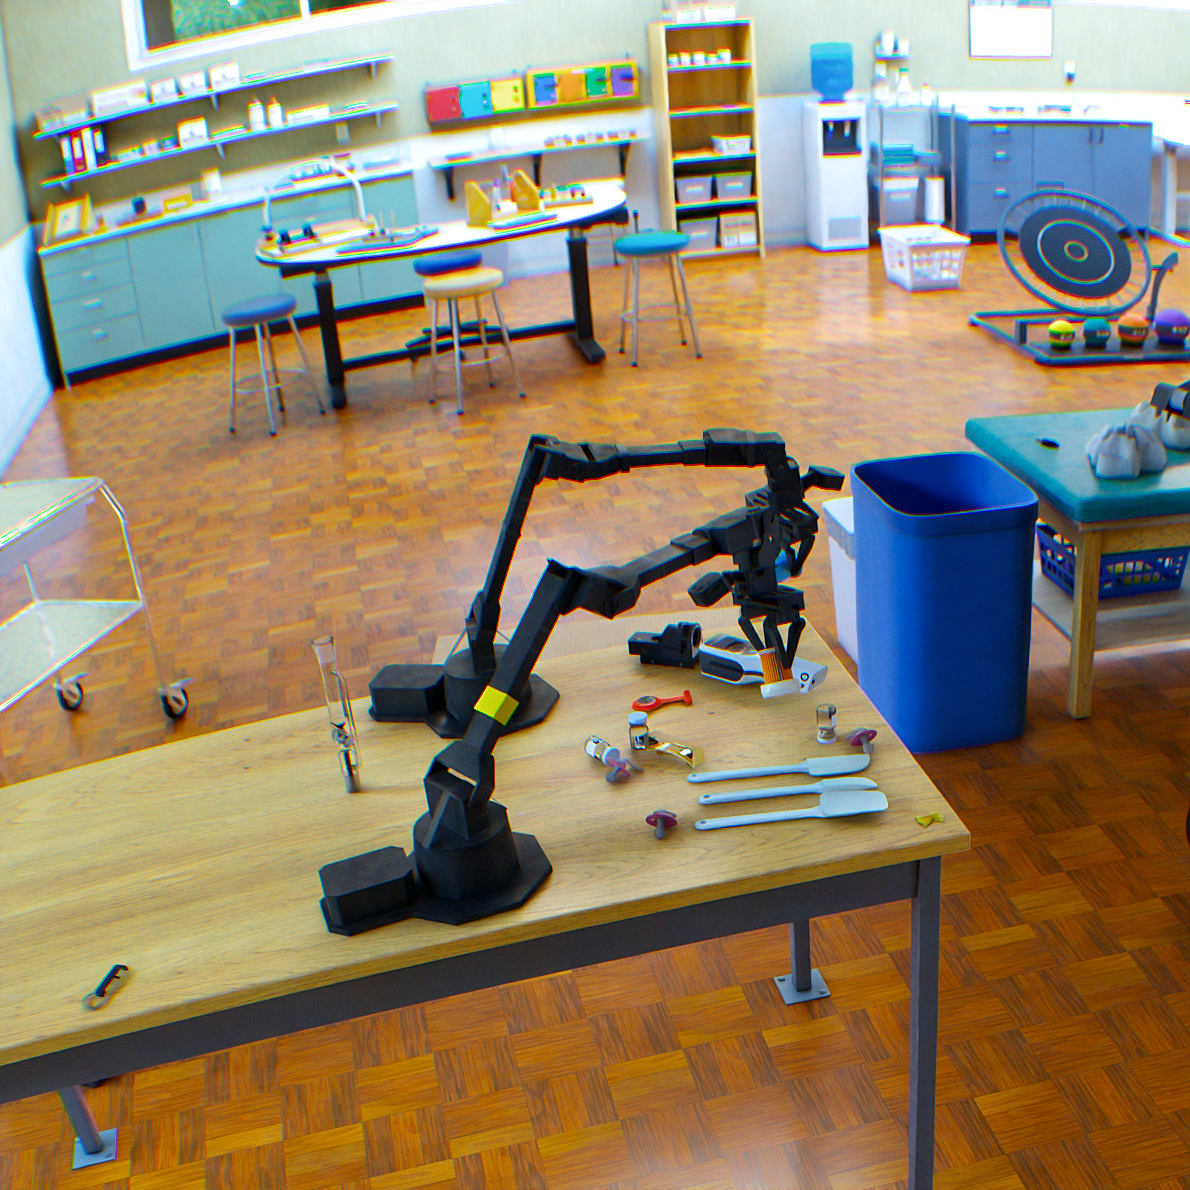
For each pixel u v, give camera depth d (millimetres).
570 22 7490
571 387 6346
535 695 2345
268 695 4124
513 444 5735
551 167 8080
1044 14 8141
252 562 4954
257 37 6961
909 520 3280
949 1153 2664
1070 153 8404
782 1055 2870
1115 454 3453
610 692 2359
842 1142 2693
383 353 7188
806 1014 2958
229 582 4829
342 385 6534
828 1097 2781
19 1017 1803
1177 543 3560
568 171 8128
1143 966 3041
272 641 4411
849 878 2052
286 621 4520
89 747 3980
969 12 8035
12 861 2092
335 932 1898
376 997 1942
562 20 7468
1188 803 3501
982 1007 2958
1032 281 7862
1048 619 3833
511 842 1940
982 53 8247
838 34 7966
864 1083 2806
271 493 5530
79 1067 1858
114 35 6642
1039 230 6590
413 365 6915
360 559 4875
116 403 7082
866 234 8582
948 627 3476
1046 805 3501
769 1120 2741
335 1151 2714
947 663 3540
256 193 7293
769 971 3061
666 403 6055
